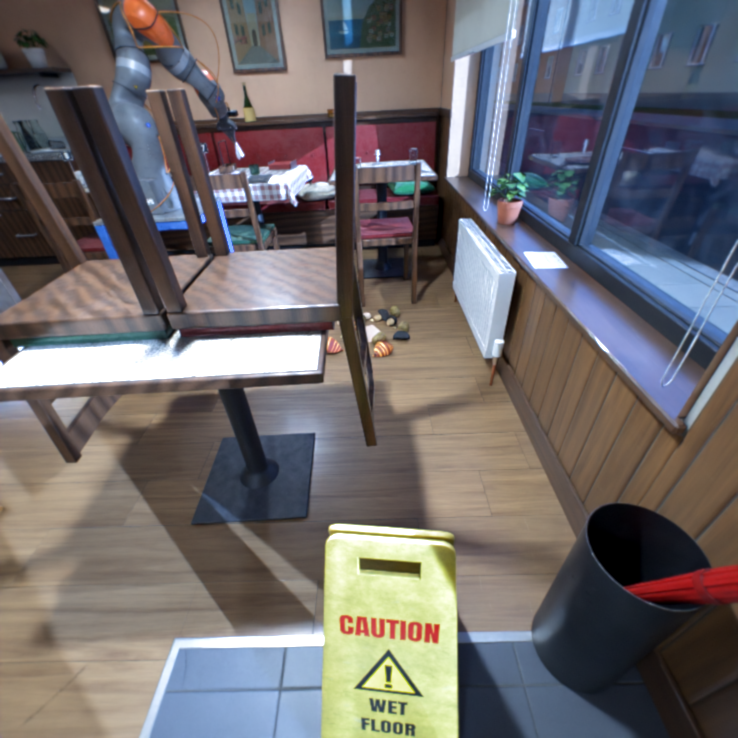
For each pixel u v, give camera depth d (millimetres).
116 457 1546
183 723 873
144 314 810
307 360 758
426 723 738
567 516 1235
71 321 809
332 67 3042
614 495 1006
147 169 1744
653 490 861
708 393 716
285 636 1004
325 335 839
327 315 821
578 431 1176
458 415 1659
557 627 832
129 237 718
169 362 774
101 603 1093
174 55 1726
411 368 1956
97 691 928
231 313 812
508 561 1139
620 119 1217
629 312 1137
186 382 726
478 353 2040
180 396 1851
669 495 815
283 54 2971
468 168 2988
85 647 1005
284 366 745
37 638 1027
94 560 1198
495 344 1667
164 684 932
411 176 2074
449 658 660
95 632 1033
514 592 1069
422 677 688
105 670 962
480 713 865
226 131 2170
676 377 881
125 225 707
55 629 1043
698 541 744
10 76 3045
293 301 829
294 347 800
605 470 1042
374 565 807
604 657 753
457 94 2706
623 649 712
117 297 888
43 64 2895
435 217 3283
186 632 1023
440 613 622
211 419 1707
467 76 2645
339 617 653
